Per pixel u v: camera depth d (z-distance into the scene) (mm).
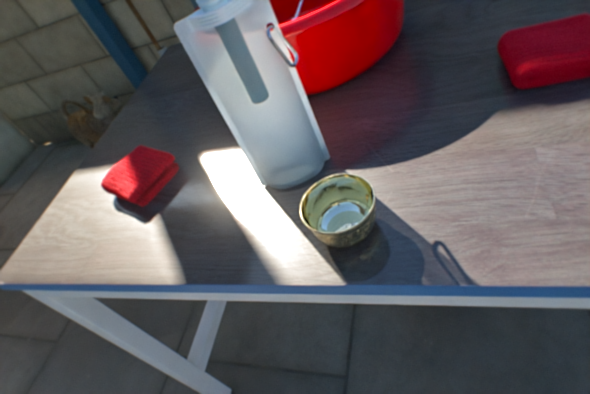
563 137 405
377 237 404
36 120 2705
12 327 1663
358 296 416
